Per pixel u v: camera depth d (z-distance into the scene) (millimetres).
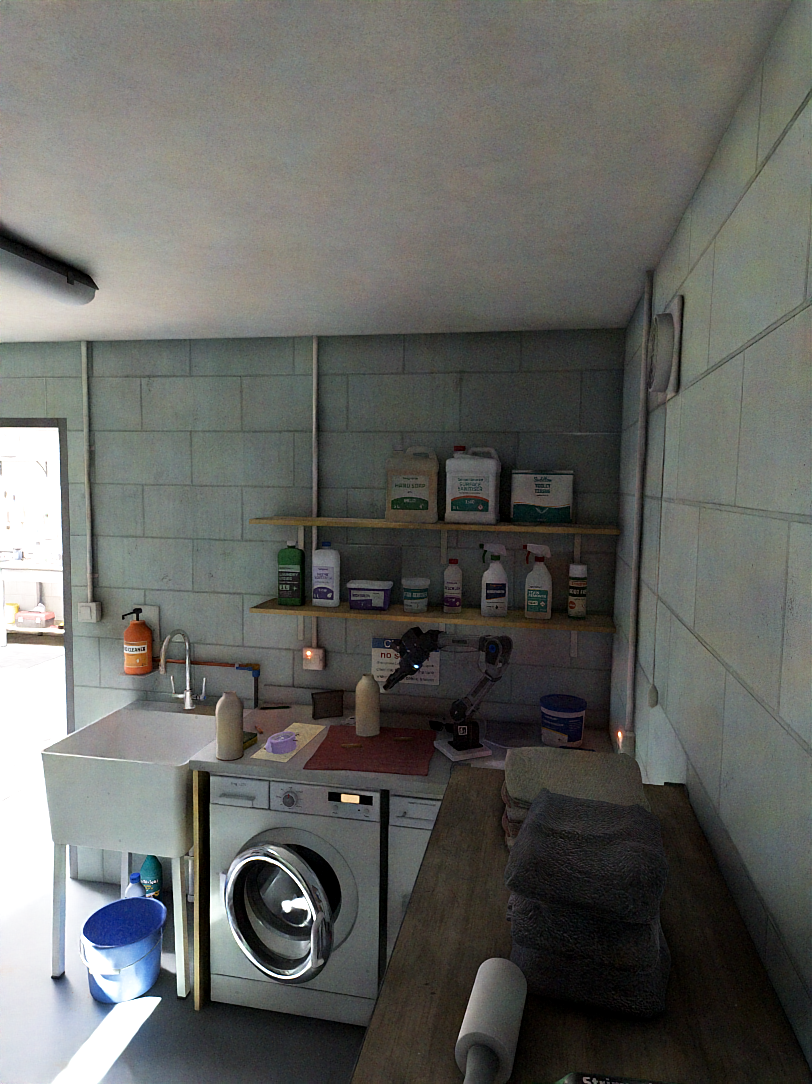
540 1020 697
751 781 862
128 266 1879
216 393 2837
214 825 2359
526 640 2676
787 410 775
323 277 1944
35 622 7375
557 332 2560
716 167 1169
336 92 1020
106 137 1169
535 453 2611
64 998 2447
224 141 1174
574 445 2581
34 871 3218
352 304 2236
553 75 970
